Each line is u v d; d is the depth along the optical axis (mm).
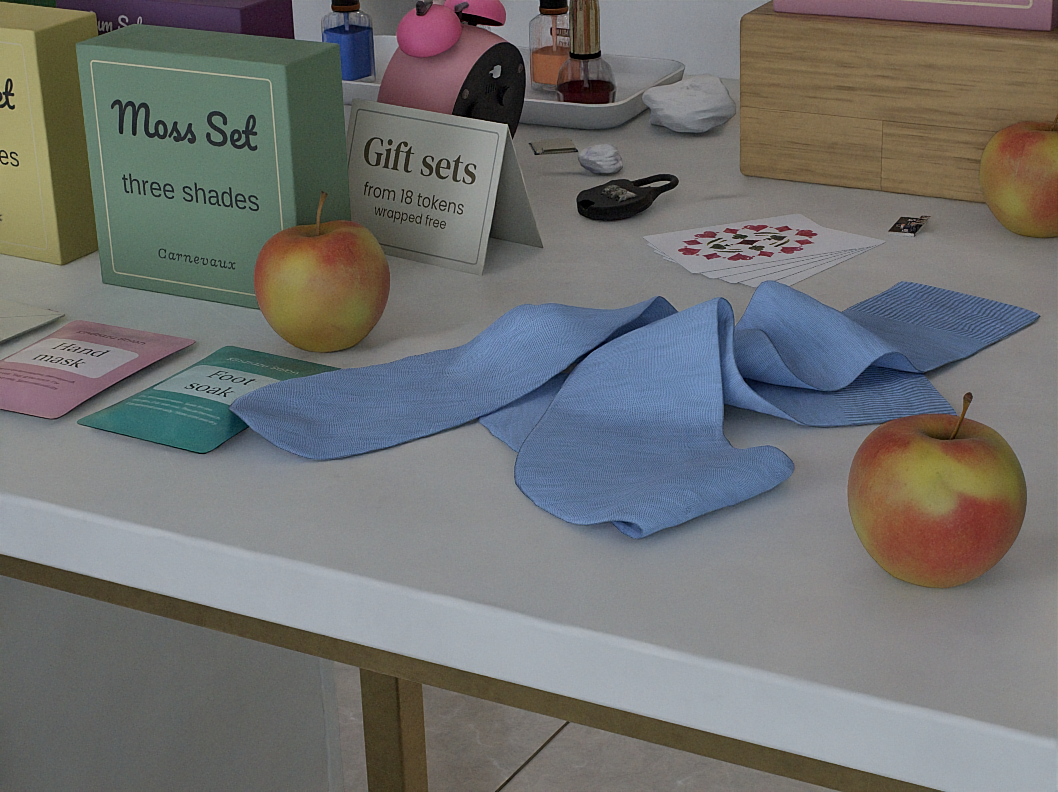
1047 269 1053
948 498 723
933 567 734
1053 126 1088
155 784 1577
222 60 995
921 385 912
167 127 1024
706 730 722
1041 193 1067
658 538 796
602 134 1301
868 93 1158
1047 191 1067
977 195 1149
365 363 967
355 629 783
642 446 861
